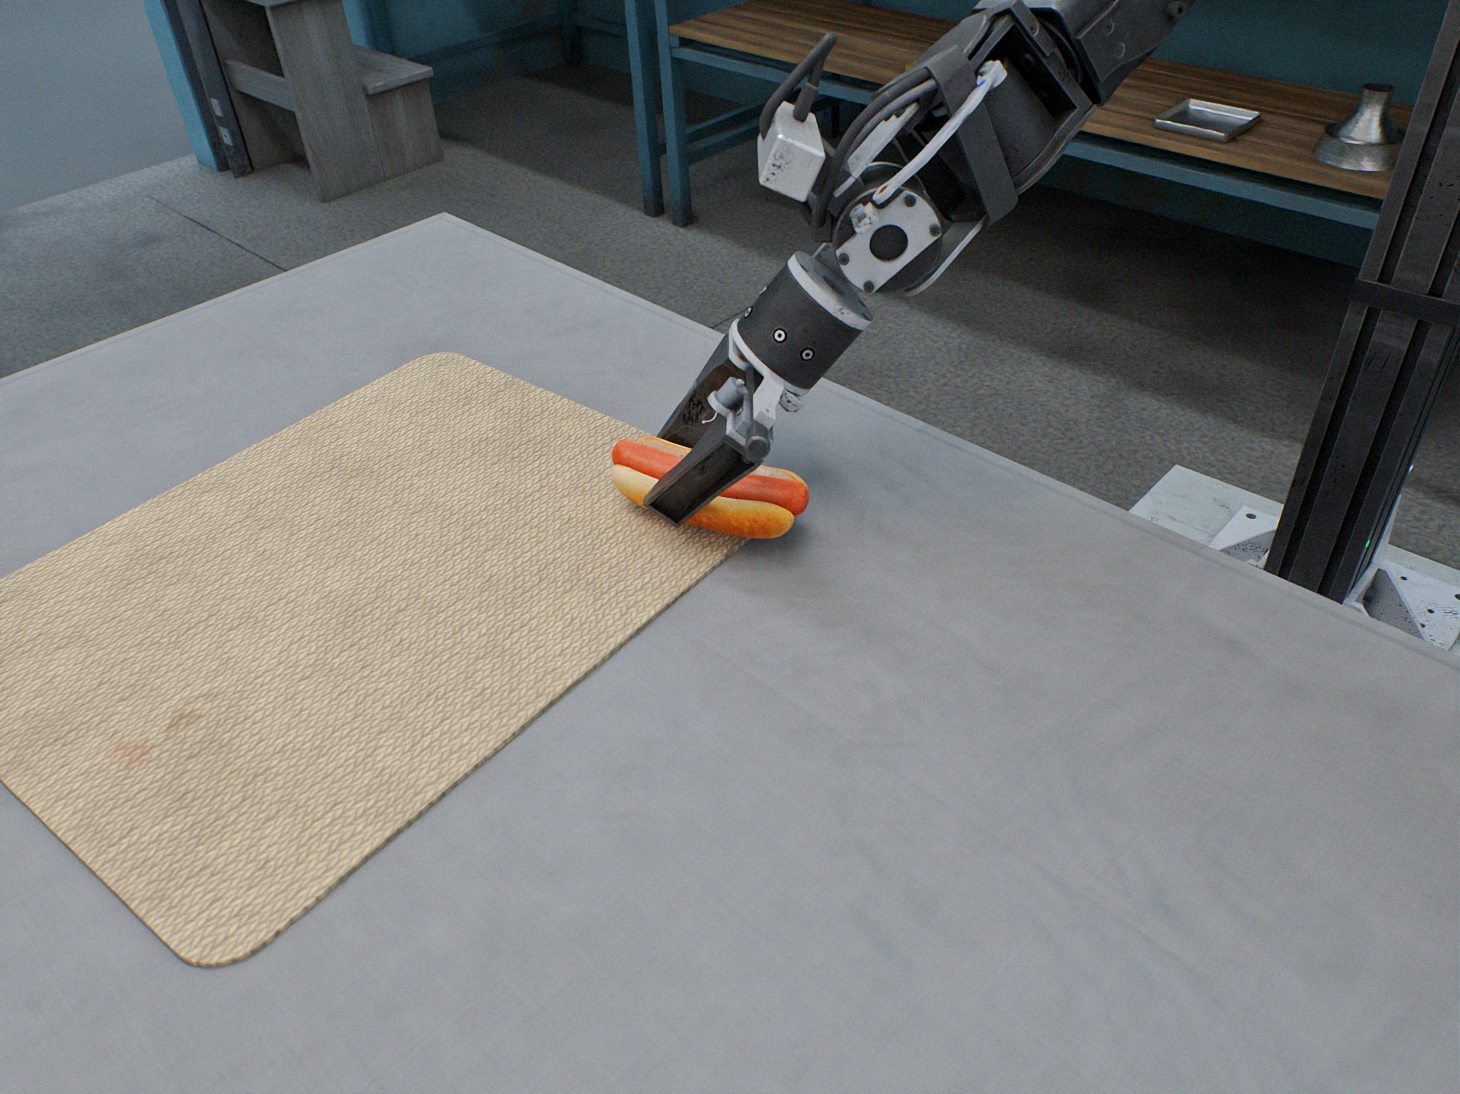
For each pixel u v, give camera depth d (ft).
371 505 2.346
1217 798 1.701
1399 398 2.504
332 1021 1.484
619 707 1.894
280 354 2.883
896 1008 1.466
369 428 2.575
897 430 2.502
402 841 1.701
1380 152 5.566
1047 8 1.877
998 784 1.738
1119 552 2.150
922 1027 1.445
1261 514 3.440
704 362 2.766
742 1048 1.433
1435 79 2.144
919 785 1.742
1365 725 1.799
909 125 1.923
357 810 1.736
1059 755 1.777
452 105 11.704
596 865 1.654
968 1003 1.467
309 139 9.486
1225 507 3.526
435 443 2.516
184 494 2.403
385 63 10.104
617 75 12.264
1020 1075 1.393
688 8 11.277
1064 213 9.018
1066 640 1.973
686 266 8.559
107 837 1.716
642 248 8.838
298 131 10.597
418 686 1.935
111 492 2.439
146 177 10.448
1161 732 1.804
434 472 2.429
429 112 10.180
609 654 1.984
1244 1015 1.441
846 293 2.075
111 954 1.575
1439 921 1.531
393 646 2.015
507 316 2.994
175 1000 1.517
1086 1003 1.461
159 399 2.734
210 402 2.714
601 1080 1.409
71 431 2.637
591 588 2.114
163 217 9.699
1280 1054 1.401
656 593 2.096
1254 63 7.912
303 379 2.781
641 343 2.852
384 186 10.051
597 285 3.114
